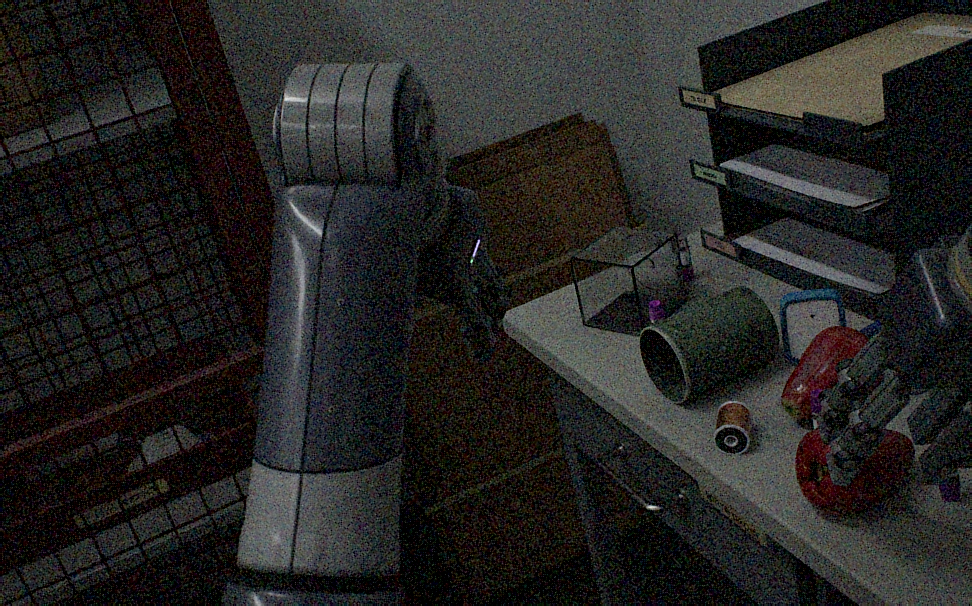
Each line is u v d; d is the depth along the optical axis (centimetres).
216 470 124.0
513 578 179.5
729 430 78.0
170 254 159.6
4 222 145.2
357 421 44.2
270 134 160.4
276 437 44.3
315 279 45.1
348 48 161.3
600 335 101.4
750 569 82.4
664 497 93.1
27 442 104.0
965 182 91.1
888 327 54.6
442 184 55.2
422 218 48.6
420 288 60.1
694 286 106.1
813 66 106.3
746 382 87.7
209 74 99.5
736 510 76.6
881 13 114.2
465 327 65.5
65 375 158.7
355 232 45.5
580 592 177.1
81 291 155.8
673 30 172.6
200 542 176.7
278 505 43.4
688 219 191.5
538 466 178.4
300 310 45.0
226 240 106.4
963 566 63.5
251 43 155.0
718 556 87.1
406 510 191.3
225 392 145.3
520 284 173.2
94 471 133.4
